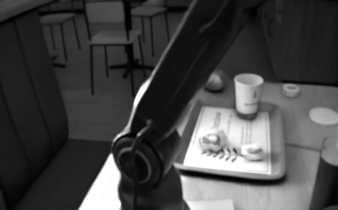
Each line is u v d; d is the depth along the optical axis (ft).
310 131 2.721
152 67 11.127
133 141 1.182
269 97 3.334
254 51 12.649
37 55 3.889
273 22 10.198
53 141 4.168
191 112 2.990
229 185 2.186
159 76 1.022
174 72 0.995
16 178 3.322
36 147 3.734
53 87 4.200
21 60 3.573
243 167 2.331
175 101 1.035
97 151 4.322
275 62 9.478
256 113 2.907
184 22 0.918
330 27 8.325
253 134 2.710
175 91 1.020
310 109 3.069
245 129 2.786
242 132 2.746
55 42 15.102
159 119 1.088
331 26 8.307
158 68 1.013
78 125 8.086
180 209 1.365
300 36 8.628
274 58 9.752
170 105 1.048
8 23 3.373
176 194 1.340
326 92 3.389
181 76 0.991
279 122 2.756
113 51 13.268
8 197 3.201
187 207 1.502
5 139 3.209
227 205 1.959
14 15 3.395
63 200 3.481
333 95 3.318
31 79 3.792
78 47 14.080
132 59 11.103
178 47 0.956
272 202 2.010
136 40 14.522
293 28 8.583
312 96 3.316
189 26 0.916
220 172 2.212
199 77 0.968
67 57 12.933
